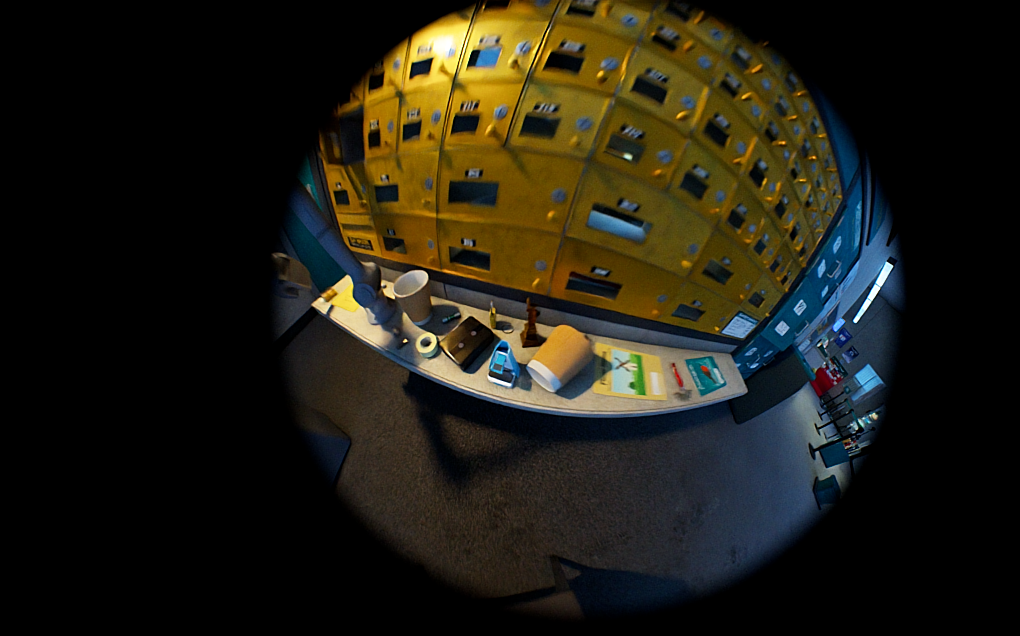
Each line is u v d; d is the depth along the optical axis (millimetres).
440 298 388
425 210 231
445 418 595
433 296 381
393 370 584
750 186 206
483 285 373
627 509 482
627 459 747
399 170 150
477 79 84
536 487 512
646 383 413
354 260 142
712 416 1090
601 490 569
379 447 257
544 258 341
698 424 1013
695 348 580
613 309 434
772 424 1054
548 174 234
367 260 259
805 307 394
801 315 422
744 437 918
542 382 318
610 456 749
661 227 299
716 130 199
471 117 167
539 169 226
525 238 310
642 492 574
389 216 207
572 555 238
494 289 382
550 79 110
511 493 445
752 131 122
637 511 472
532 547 240
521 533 287
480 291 384
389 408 430
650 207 274
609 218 590
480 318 401
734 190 222
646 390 397
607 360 437
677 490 578
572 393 344
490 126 156
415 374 663
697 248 323
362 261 256
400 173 155
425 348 263
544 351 317
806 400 1657
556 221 293
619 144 387
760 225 260
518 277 367
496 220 279
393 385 529
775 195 198
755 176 242
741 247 308
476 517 278
